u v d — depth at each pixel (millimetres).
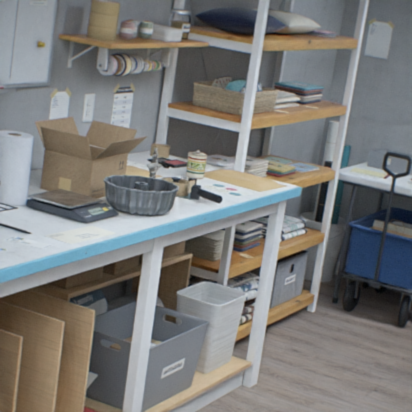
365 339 6048
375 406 5158
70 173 4204
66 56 4595
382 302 6749
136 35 4871
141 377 4241
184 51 5393
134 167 4791
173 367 4532
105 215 3963
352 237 6333
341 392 5265
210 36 5129
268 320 5861
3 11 4169
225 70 5792
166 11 5169
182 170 4972
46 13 4391
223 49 5720
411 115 6820
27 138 3929
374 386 5399
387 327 6300
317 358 5661
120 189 4033
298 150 6832
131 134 4408
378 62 6862
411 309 6694
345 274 6374
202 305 4842
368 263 6310
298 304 6169
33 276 3491
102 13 4471
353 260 6348
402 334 6217
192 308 4869
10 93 4343
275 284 5963
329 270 6984
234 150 6096
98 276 4602
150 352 4310
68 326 4036
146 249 4054
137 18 4976
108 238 3734
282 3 6170
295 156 6815
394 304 6744
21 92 4400
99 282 4578
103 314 4599
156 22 5118
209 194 4397
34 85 4426
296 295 6255
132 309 4789
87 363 4024
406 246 6194
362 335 6105
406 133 6851
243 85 5405
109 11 4474
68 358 4058
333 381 5387
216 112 5200
